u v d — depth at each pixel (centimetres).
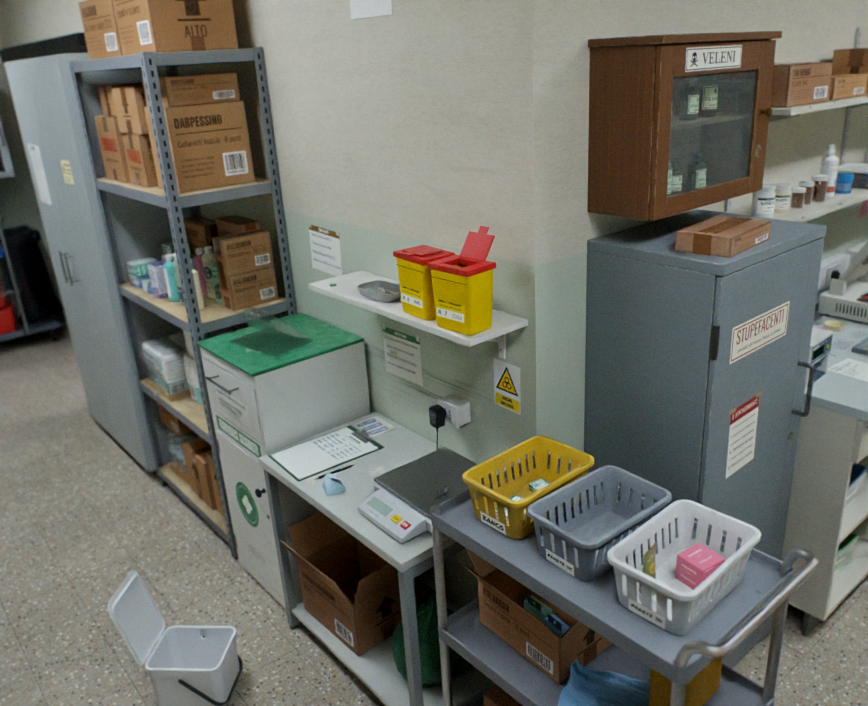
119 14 273.6
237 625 283.7
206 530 343.2
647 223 226.0
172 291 312.1
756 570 164.6
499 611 196.1
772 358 211.0
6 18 532.6
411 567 201.2
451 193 216.7
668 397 203.7
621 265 203.5
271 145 285.4
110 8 278.8
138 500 370.3
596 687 181.1
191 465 346.2
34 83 347.8
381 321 264.1
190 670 238.1
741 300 190.9
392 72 221.9
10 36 537.4
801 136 276.7
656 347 202.2
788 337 214.4
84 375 435.5
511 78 187.2
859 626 265.8
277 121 280.9
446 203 219.6
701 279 185.8
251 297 300.8
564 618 204.5
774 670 170.6
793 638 262.3
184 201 269.4
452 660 235.8
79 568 321.5
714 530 165.8
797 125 272.7
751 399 208.6
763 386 211.6
